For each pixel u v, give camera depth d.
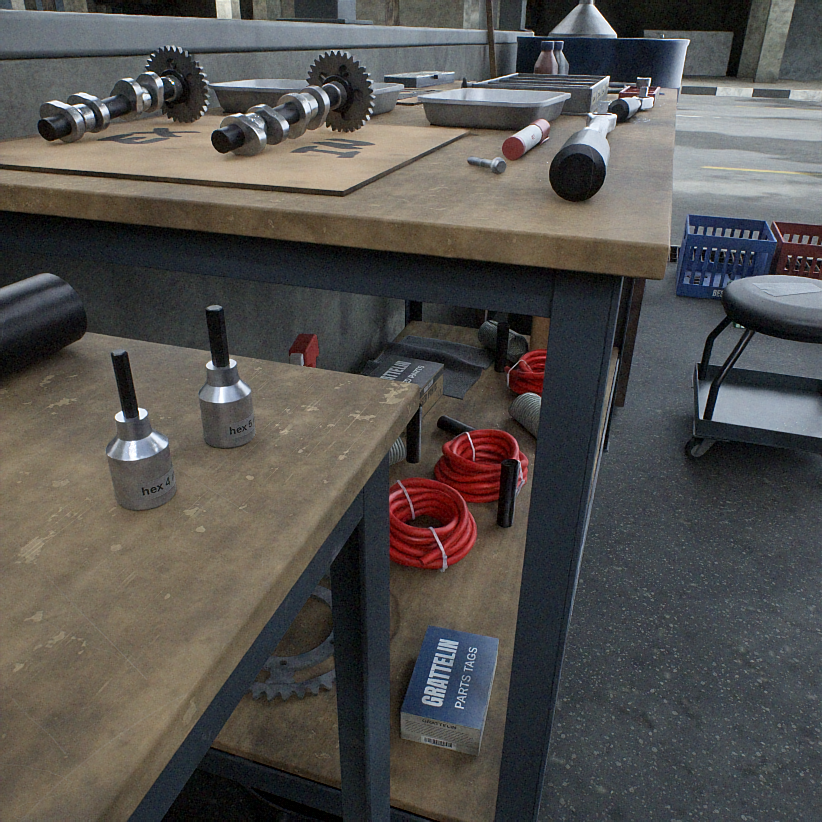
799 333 1.485
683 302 2.707
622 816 0.917
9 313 0.276
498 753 0.701
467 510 0.962
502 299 0.402
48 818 0.129
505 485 0.989
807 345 2.346
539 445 0.431
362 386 0.289
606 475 1.631
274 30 1.055
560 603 0.481
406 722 0.700
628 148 0.630
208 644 0.166
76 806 0.131
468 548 0.952
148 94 0.644
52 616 0.173
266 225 0.400
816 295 1.561
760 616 1.240
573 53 2.257
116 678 0.157
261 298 1.155
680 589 1.297
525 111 0.714
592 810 0.924
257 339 1.164
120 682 0.156
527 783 0.574
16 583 0.183
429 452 1.203
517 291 0.398
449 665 0.747
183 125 0.693
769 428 1.668
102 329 0.819
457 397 1.384
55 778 0.136
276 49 1.075
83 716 0.148
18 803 0.131
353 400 0.278
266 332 1.189
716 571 1.343
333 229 0.388
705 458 1.704
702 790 0.951
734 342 2.359
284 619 0.223
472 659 0.755
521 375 1.371
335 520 0.223
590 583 1.308
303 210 0.391
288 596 0.223
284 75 1.111
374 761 0.361
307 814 0.887
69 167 0.475
